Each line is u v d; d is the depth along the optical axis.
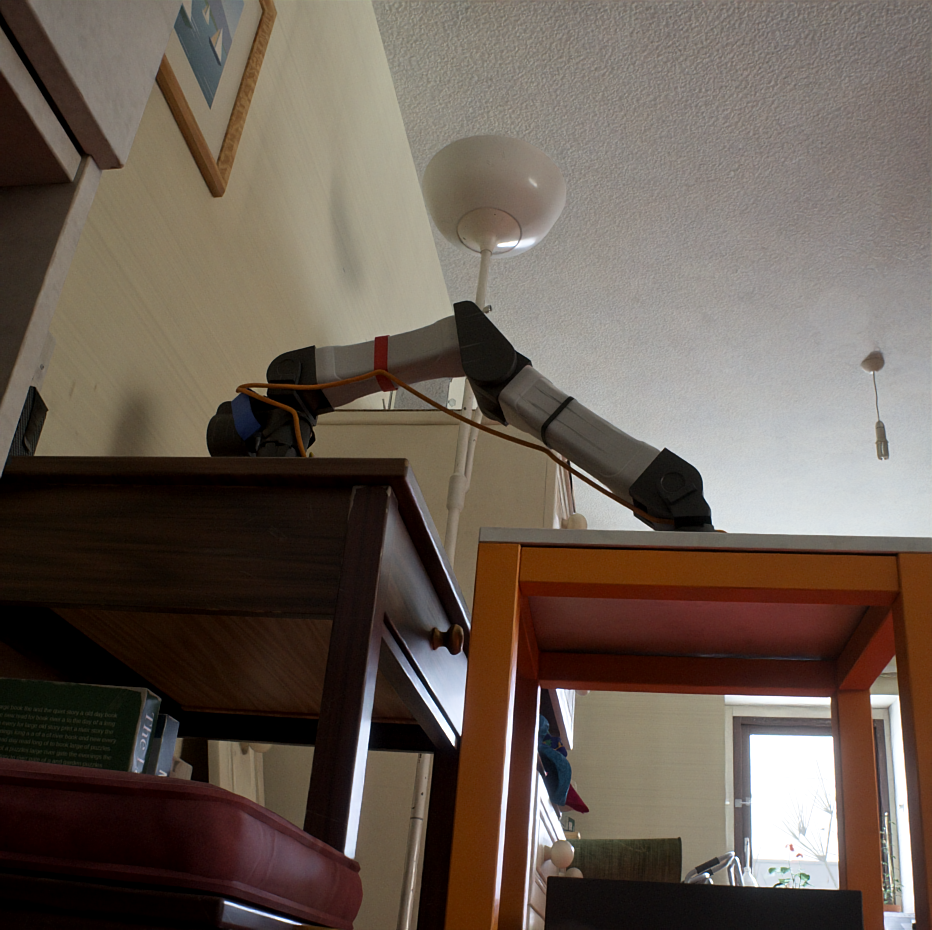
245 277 1.748
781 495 4.632
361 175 2.450
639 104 2.731
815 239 3.136
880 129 2.722
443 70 2.682
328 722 0.798
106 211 1.282
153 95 1.396
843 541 0.907
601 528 5.082
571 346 3.752
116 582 0.886
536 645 1.166
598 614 1.085
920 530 4.832
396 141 2.786
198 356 1.567
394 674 0.982
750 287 3.370
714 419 4.111
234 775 1.534
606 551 0.930
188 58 1.484
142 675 1.175
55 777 0.470
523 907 1.070
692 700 5.467
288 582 0.865
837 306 3.414
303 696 1.191
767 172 2.907
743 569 0.908
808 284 3.328
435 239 3.291
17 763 0.487
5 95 0.490
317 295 2.137
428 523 0.968
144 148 1.376
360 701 0.803
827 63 2.549
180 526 0.903
